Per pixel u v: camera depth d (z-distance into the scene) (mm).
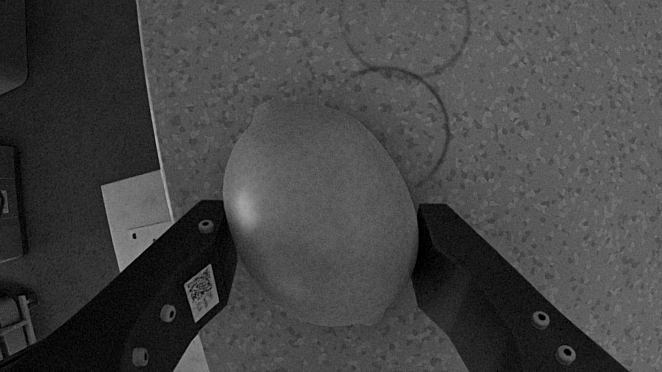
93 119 1065
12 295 1099
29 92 1072
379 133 142
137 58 1053
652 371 141
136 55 1053
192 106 145
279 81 143
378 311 105
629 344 141
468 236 104
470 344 95
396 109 142
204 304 103
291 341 146
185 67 144
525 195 141
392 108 142
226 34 143
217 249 103
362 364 146
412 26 140
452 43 140
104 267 1079
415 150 142
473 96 140
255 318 147
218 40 143
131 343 74
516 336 76
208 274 101
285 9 142
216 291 106
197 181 146
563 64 138
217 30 143
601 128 138
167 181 146
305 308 98
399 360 145
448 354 144
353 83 142
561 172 140
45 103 1070
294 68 143
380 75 141
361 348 145
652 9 135
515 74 139
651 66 136
